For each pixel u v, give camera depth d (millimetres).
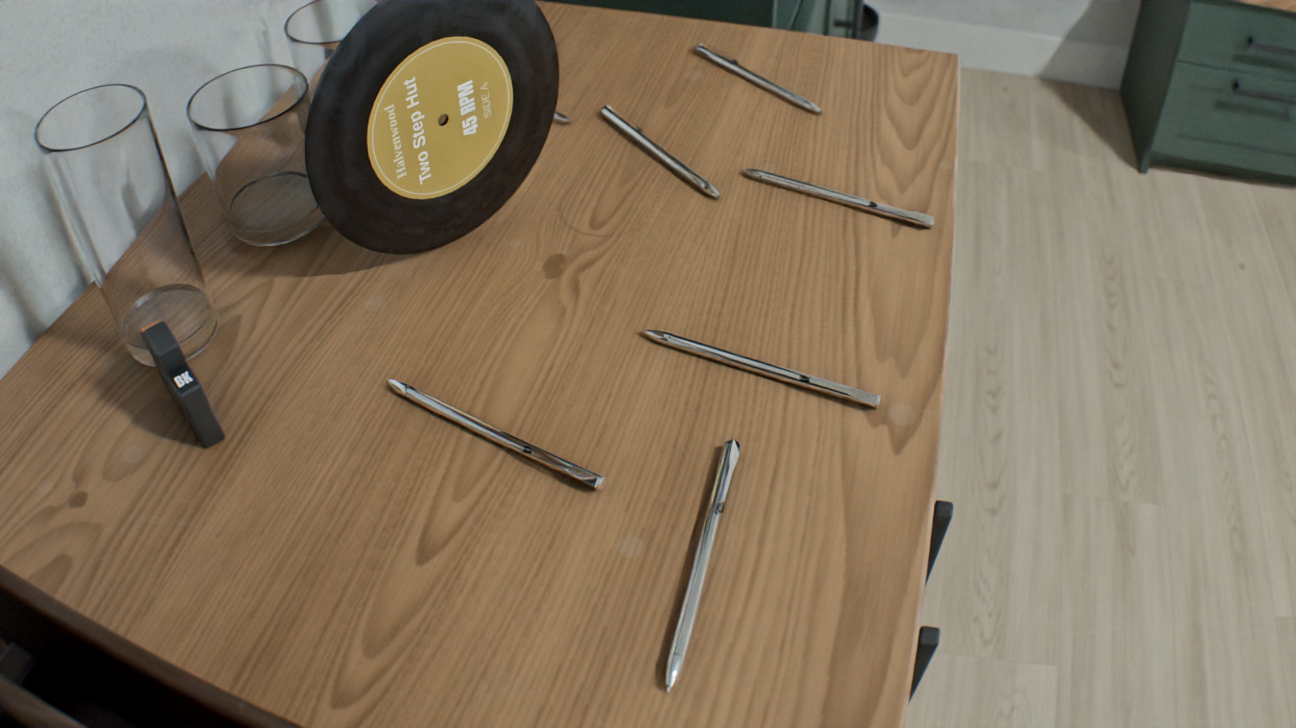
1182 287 1744
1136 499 1333
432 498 424
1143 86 2139
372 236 533
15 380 466
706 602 380
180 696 225
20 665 292
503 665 352
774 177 631
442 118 705
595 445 453
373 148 510
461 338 514
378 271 560
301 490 423
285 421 459
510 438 448
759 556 399
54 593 355
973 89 2395
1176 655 1091
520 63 565
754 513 419
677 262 569
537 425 464
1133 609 1167
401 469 438
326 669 344
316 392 477
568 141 678
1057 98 2359
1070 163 2114
